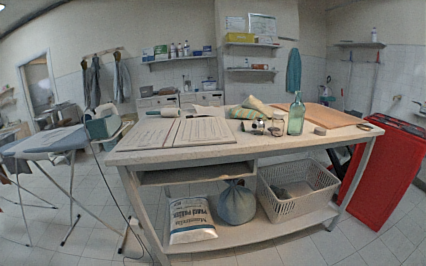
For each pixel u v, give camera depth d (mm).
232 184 853
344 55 2113
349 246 819
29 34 1608
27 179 1691
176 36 2227
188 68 2474
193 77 2546
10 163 933
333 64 2438
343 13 1795
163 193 1587
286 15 1887
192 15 2107
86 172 1944
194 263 912
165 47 2148
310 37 2398
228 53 2075
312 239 965
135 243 1038
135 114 2632
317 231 1018
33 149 547
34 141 658
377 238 782
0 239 698
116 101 2523
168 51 2315
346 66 2141
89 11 1772
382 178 803
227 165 717
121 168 526
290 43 2086
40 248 799
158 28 2130
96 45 2060
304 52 2521
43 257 738
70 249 880
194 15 2111
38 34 1673
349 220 1025
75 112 2461
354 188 786
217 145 528
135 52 2239
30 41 1674
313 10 2159
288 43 2084
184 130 642
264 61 2181
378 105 1669
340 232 950
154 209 1382
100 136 624
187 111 988
